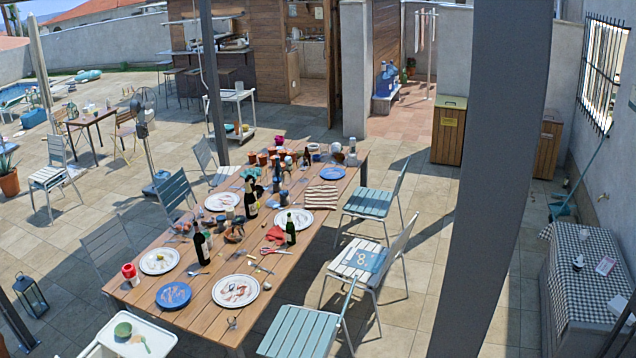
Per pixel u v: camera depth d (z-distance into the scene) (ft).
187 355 8.474
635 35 8.290
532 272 10.262
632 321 5.787
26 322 8.928
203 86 26.627
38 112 25.475
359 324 9.271
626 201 8.366
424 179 15.510
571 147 14.795
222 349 8.676
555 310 7.217
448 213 13.306
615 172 9.396
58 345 8.347
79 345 8.439
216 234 8.675
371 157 17.475
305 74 30.131
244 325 6.321
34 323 8.928
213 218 9.177
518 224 1.679
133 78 35.900
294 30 29.481
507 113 1.491
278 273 7.481
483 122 1.549
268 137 20.046
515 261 10.783
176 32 25.465
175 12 24.768
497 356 7.910
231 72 23.108
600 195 10.502
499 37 1.371
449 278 1.956
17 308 9.375
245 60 24.382
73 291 10.240
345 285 10.537
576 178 13.502
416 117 21.801
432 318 9.239
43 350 8.139
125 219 13.778
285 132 20.537
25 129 25.090
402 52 29.434
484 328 2.015
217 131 15.784
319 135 19.966
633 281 7.224
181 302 6.661
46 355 8.010
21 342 7.976
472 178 1.676
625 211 8.346
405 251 11.668
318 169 11.253
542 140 14.275
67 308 9.585
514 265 10.634
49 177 13.193
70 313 9.423
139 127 14.142
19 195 15.727
